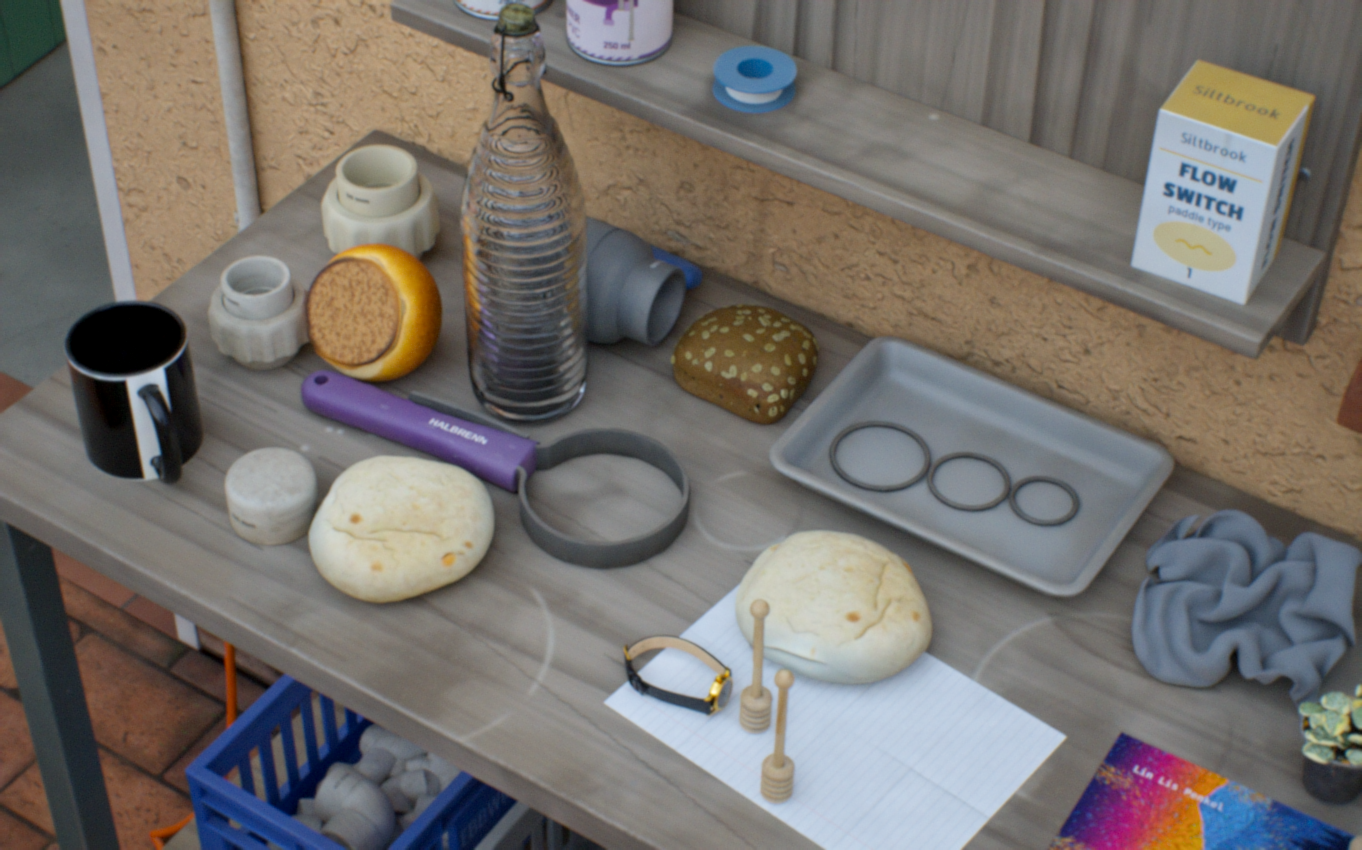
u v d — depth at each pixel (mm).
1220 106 1395
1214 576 1572
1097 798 1450
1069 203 1518
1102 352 1662
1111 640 1548
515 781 1467
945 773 1463
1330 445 1596
